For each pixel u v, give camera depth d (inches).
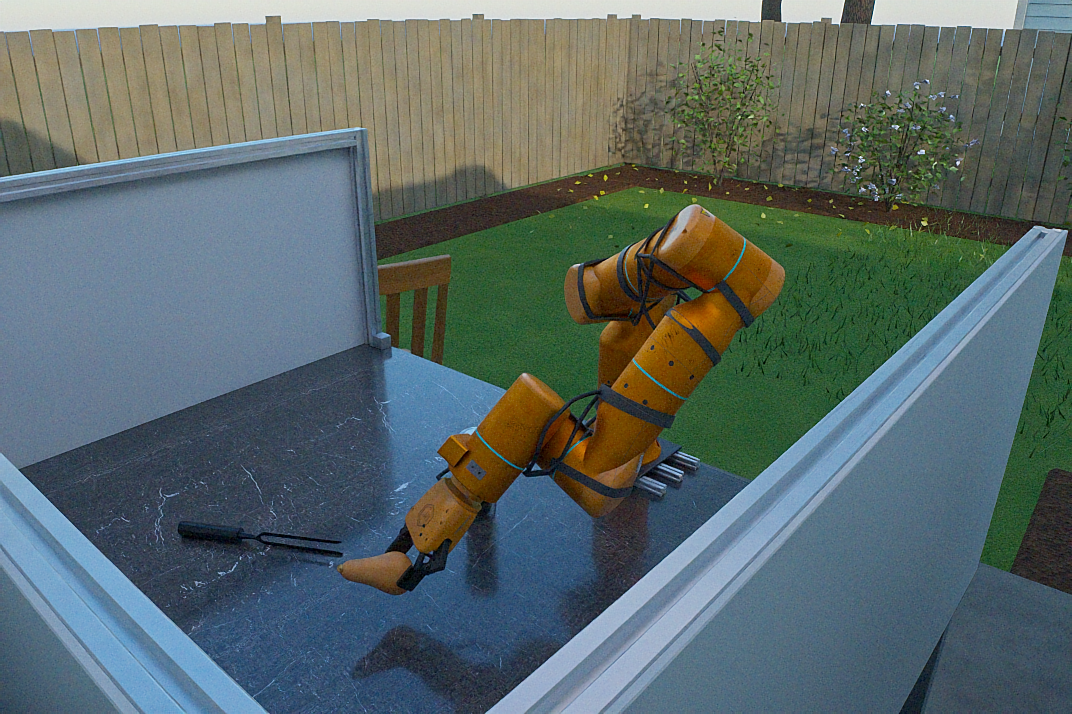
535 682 14.47
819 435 22.97
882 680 35.55
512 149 344.07
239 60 237.61
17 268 63.06
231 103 239.22
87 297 67.95
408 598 52.70
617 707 13.93
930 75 310.99
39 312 65.24
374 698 44.85
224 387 80.65
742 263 45.97
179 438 72.35
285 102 253.40
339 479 66.15
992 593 101.89
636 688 14.33
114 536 58.59
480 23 310.14
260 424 74.91
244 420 75.63
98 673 14.51
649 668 14.78
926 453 28.83
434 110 303.61
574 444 49.73
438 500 49.34
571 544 58.15
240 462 68.55
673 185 360.23
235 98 239.80
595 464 48.55
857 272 241.11
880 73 322.43
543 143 358.79
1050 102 287.99
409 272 104.22
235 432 73.45
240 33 235.59
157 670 15.08
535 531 59.61
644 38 384.55
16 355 64.70
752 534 18.61
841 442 22.60
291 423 75.12
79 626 15.64
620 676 14.60
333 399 79.80
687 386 47.40
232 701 13.98
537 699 14.10
